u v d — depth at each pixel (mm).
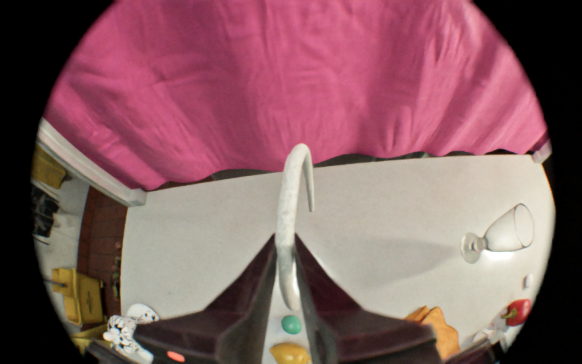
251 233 425
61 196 1054
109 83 192
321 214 424
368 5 165
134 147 353
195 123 338
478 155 430
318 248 399
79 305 757
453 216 383
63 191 1084
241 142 391
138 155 383
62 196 1068
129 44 162
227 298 66
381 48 223
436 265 350
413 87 267
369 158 807
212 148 412
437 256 357
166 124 315
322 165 831
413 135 385
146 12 131
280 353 290
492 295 289
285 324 331
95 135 275
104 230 1398
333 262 385
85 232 1334
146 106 263
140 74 212
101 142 297
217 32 179
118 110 244
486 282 307
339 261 384
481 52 173
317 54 227
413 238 380
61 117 192
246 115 315
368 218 409
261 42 198
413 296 335
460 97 275
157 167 433
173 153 381
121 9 109
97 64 153
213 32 179
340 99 313
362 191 433
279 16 170
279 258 107
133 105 248
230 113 317
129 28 141
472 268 329
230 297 67
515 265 297
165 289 393
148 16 138
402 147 422
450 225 376
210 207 459
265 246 100
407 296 338
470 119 312
